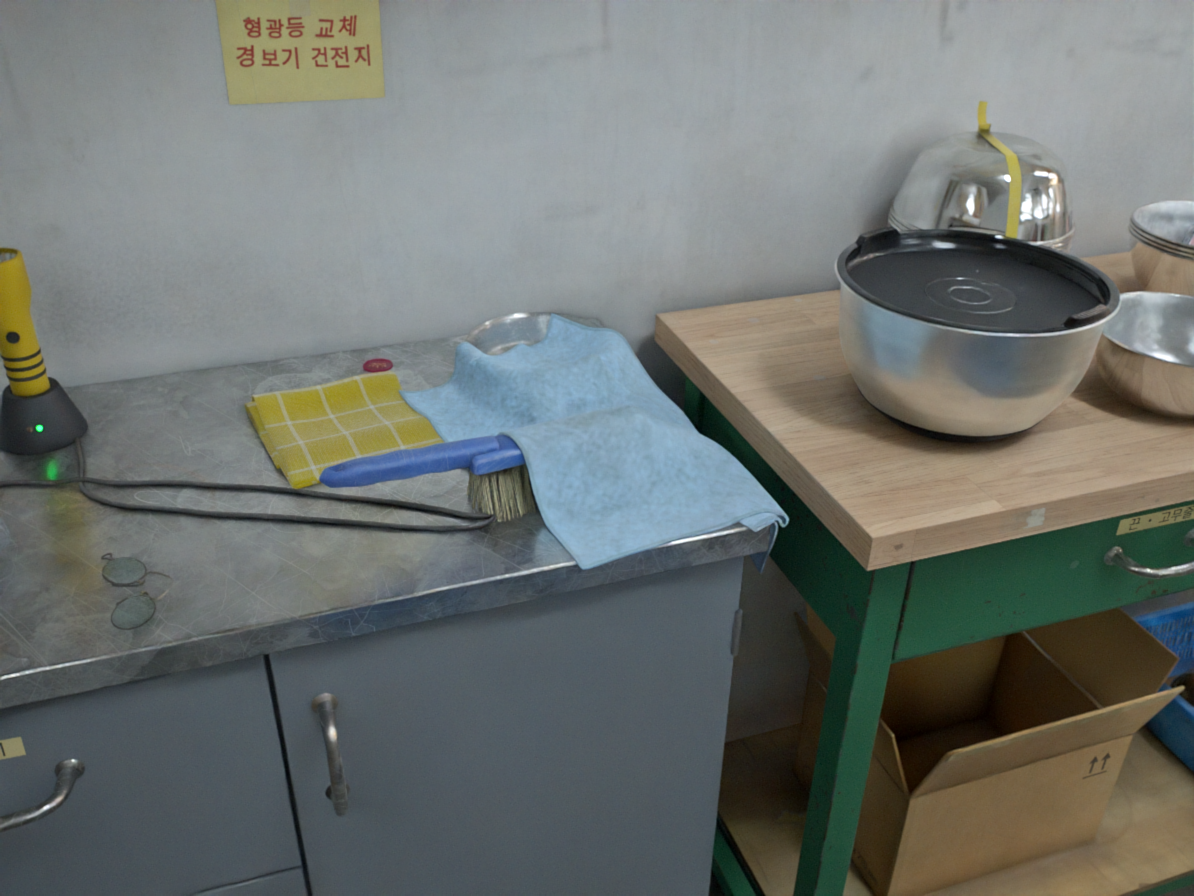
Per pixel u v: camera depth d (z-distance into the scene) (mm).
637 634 953
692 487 955
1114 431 1069
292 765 895
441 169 1139
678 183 1237
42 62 971
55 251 1052
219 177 1069
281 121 1063
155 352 1133
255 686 843
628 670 971
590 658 948
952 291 1050
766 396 1121
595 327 1165
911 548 931
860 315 1008
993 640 1635
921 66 1267
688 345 1222
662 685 995
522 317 1188
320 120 1074
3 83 969
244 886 944
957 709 1691
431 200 1151
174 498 944
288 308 1157
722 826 1559
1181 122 1437
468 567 866
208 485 957
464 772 965
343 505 938
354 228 1138
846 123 1271
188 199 1069
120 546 883
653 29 1141
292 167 1087
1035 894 1453
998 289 1056
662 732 1027
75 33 969
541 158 1169
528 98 1132
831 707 1093
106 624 800
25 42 959
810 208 1312
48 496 944
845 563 1036
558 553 884
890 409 1036
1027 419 1002
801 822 1549
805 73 1223
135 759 839
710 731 1050
